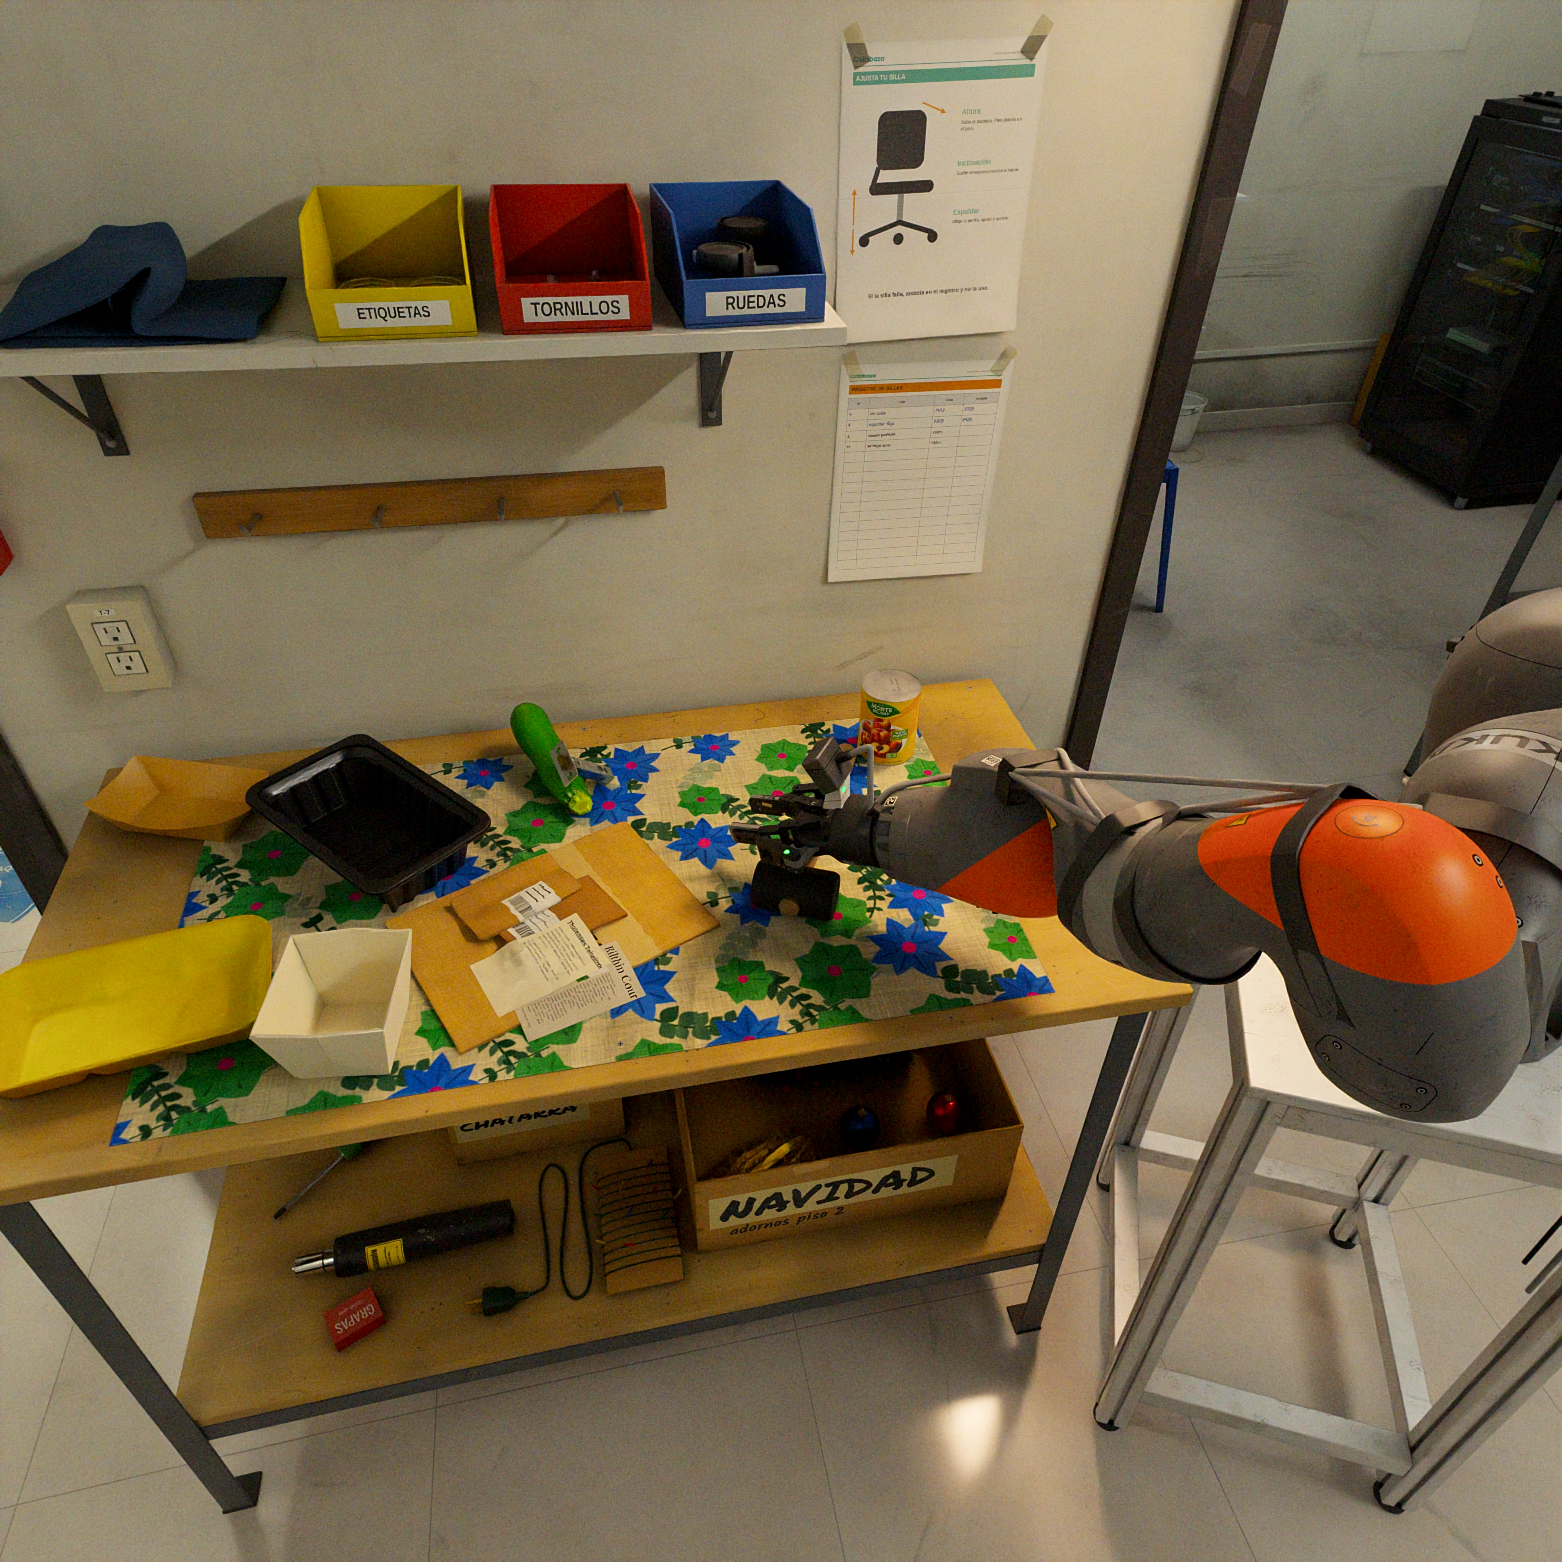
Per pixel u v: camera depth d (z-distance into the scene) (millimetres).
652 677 1489
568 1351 1398
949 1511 1465
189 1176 1822
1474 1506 1491
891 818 1080
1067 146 1183
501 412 1230
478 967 1129
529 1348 1374
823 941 1172
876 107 1121
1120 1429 1547
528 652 1426
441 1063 1041
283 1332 1386
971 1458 1514
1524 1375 1236
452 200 1079
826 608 1478
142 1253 1721
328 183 1066
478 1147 1548
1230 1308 1682
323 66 1012
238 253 1087
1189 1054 2049
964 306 1260
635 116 1083
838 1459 1509
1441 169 4049
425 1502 1464
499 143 1074
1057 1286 1701
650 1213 1499
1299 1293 1703
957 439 1364
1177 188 1234
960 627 1544
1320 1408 1577
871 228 1191
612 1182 1534
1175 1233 1250
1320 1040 721
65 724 1358
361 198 1062
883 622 1512
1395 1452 1410
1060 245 1245
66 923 1177
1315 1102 1046
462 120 1057
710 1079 1053
